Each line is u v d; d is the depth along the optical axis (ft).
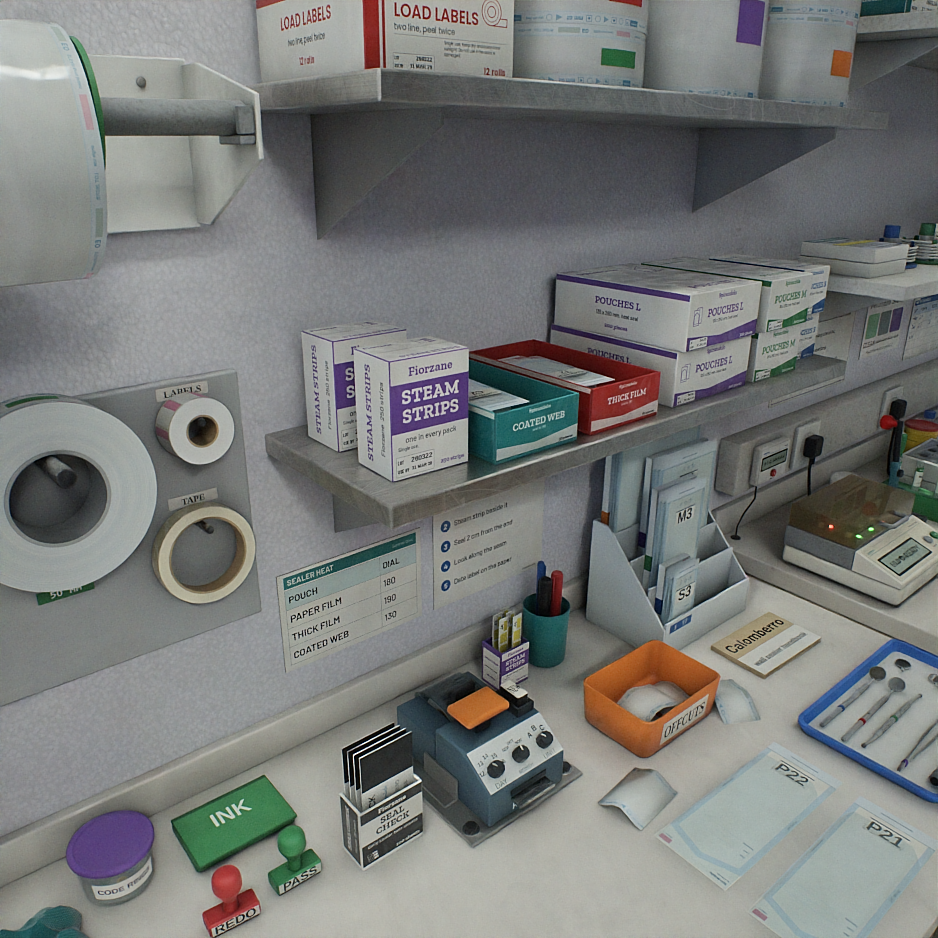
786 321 3.325
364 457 2.422
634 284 3.029
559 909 2.476
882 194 5.071
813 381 3.525
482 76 1.948
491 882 2.570
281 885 2.493
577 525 3.995
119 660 2.565
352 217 2.694
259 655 2.975
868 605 4.148
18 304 2.122
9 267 1.582
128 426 2.366
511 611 3.469
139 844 2.499
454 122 2.842
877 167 4.928
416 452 2.339
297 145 2.495
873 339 5.568
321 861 2.642
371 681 3.316
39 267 1.625
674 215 3.780
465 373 2.363
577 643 3.833
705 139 3.702
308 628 3.075
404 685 3.451
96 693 2.595
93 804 2.649
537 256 3.290
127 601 2.525
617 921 2.435
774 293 3.194
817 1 2.937
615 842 2.723
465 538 3.490
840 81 3.097
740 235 4.177
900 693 3.453
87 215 1.579
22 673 2.371
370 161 2.295
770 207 4.283
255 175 2.437
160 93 2.158
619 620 3.842
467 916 2.452
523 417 2.463
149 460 2.250
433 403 2.323
